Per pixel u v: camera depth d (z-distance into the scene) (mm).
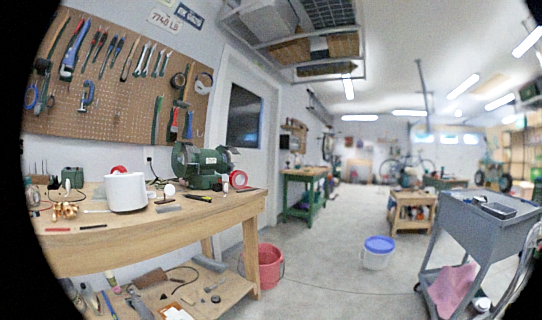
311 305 781
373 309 649
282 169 2509
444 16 946
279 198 2418
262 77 1943
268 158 2299
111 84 476
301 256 1474
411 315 468
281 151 2472
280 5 1105
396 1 1060
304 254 1514
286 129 2623
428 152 4859
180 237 393
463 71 1777
